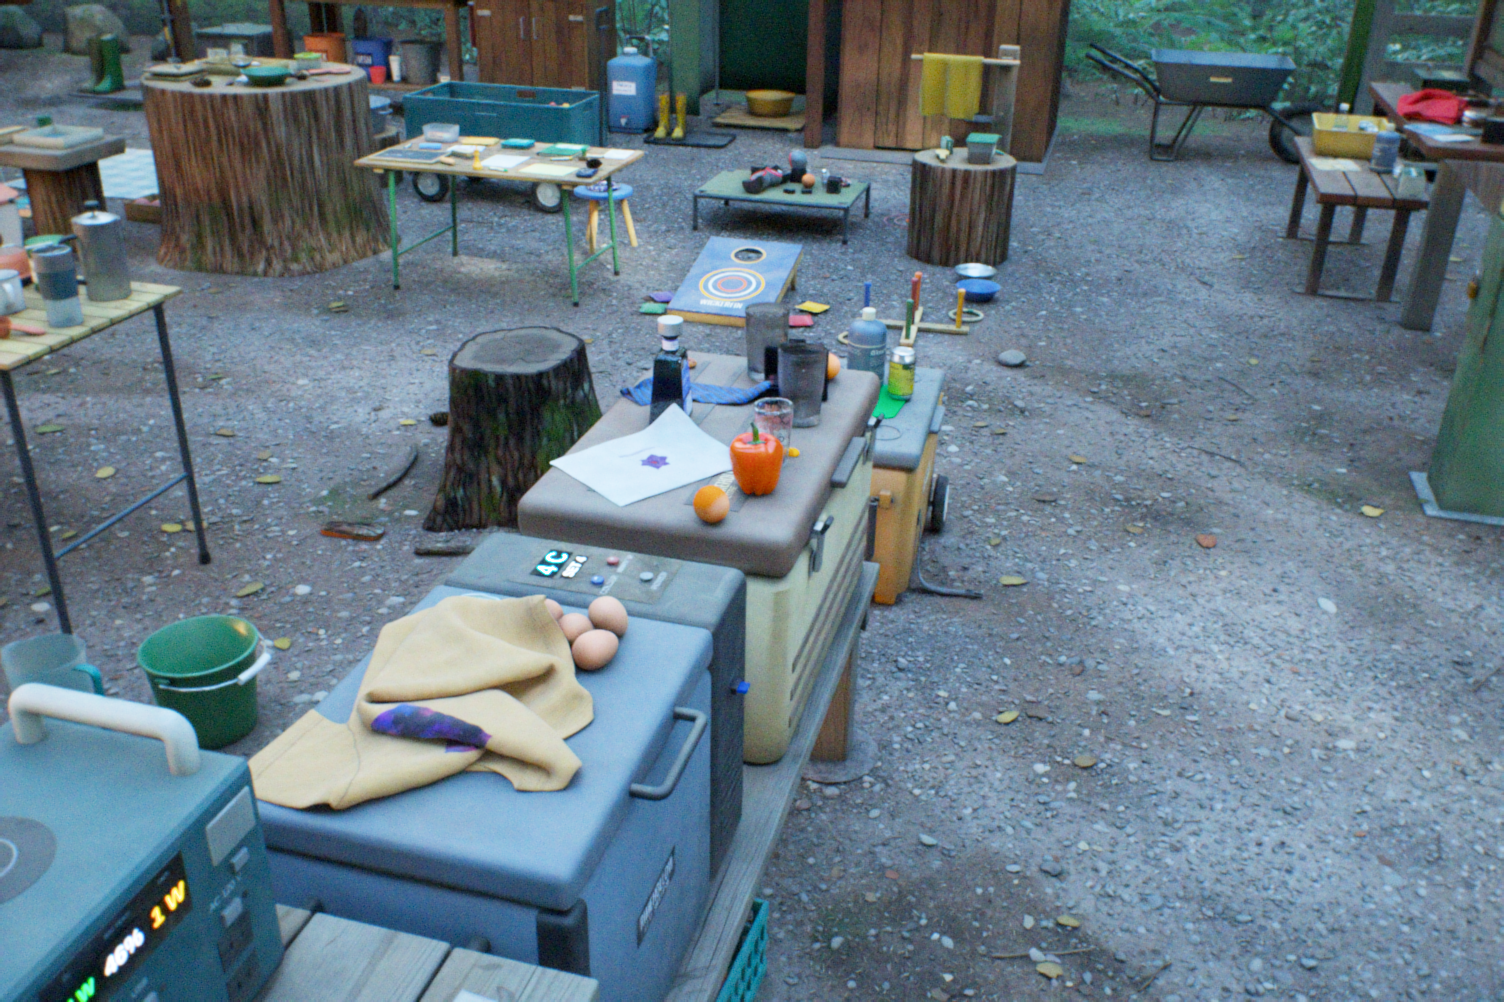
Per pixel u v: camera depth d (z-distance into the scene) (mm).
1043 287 5691
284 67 5811
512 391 3407
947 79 6182
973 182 5734
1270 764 2717
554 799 1292
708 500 1841
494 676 1397
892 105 8005
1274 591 3361
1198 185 7531
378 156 5267
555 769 1301
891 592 3200
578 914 1235
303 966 1127
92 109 8832
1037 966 2205
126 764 1013
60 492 3713
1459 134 3965
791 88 9370
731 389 2325
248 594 3237
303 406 4315
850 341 3322
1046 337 5097
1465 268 6095
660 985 1564
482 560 1718
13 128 5759
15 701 1016
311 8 9103
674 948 1606
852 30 7882
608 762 1346
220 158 5395
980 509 3745
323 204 5618
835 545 2204
